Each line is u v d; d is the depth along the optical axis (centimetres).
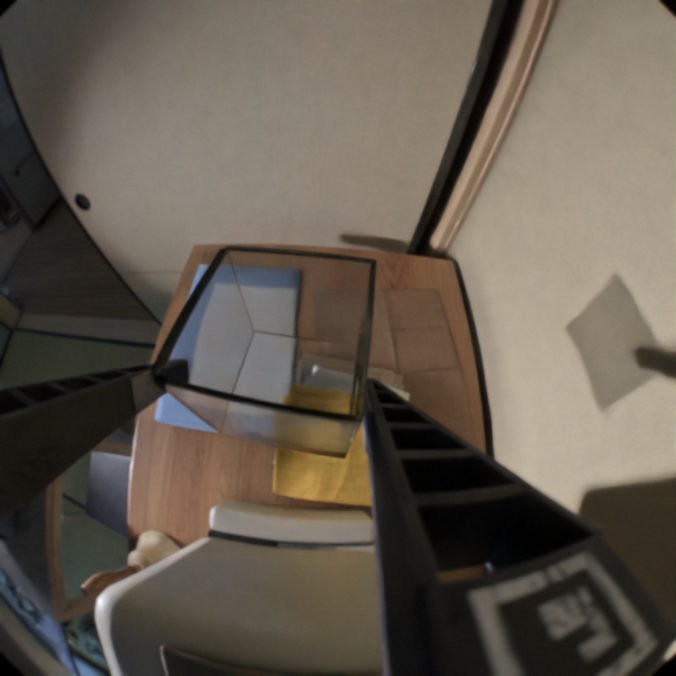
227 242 58.4
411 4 14.8
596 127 12.7
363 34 20.1
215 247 46.3
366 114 32.2
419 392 36.4
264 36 19.9
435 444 5.9
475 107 31.3
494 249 37.0
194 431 31.6
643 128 7.2
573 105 14.4
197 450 30.6
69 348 103.2
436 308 43.1
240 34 18.9
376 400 7.9
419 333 40.7
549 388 24.3
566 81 13.5
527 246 28.9
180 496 27.3
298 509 26.5
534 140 23.2
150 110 26.9
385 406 7.4
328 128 34.7
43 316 109.4
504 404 32.8
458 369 38.4
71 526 61.8
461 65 22.2
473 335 43.6
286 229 55.3
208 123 31.9
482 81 26.9
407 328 40.9
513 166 29.1
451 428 34.2
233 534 20.7
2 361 88.7
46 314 110.3
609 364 16.1
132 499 25.7
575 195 18.9
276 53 22.6
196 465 29.6
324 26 19.1
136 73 19.7
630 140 9.3
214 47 20.0
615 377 15.2
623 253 14.0
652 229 10.2
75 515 50.5
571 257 21.2
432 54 21.6
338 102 30.5
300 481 28.9
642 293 12.3
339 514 25.0
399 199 47.2
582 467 17.0
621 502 10.8
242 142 36.2
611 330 16.1
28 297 114.3
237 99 28.9
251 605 5.8
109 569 57.7
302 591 7.5
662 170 7.2
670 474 6.9
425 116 31.3
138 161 35.4
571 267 21.3
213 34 18.0
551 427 22.9
